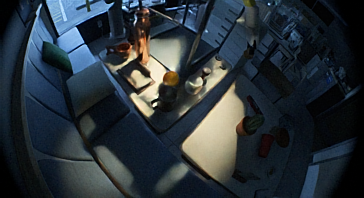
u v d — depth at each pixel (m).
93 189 0.337
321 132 1.566
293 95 1.956
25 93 0.242
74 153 0.415
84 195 0.259
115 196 0.430
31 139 0.188
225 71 0.717
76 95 0.658
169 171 0.650
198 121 1.339
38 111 0.300
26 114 0.211
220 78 0.682
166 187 0.597
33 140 0.195
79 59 0.924
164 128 0.496
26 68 0.290
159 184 0.600
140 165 0.638
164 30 0.827
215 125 0.538
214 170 0.438
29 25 0.401
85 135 0.648
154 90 0.573
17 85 0.198
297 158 1.242
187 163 1.103
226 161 0.462
